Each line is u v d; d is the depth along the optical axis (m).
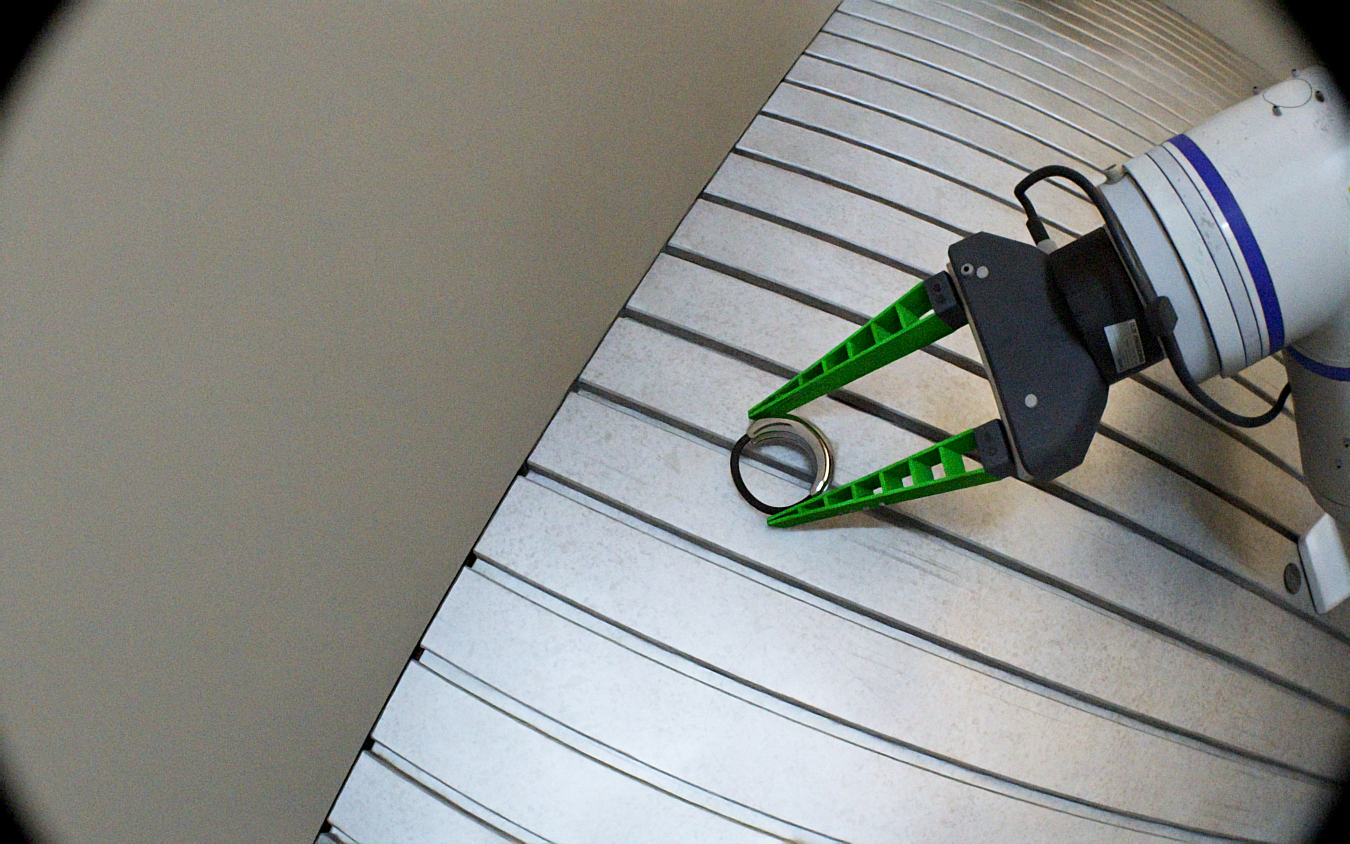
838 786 0.310
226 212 0.138
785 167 0.505
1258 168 0.160
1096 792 0.295
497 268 0.279
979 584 0.355
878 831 0.298
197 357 0.148
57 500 0.113
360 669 0.292
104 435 0.124
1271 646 0.320
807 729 0.324
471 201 0.240
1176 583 0.347
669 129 0.380
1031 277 0.262
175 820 0.176
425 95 0.187
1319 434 0.217
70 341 0.105
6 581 0.098
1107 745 0.307
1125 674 0.325
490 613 0.352
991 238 0.280
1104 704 0.322
